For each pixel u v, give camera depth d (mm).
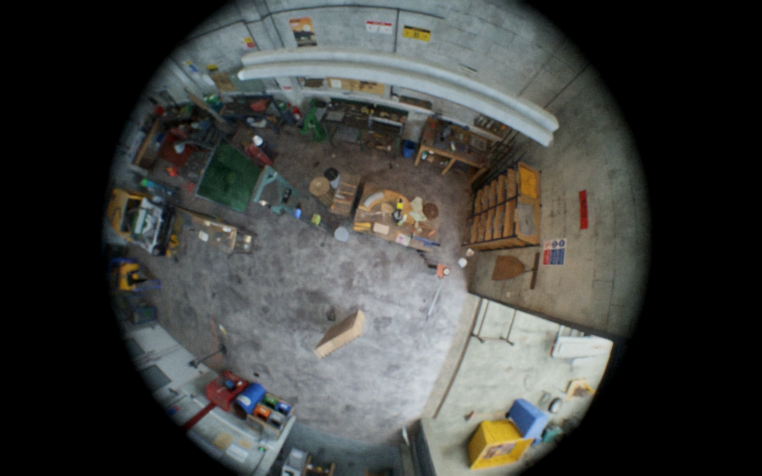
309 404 3223
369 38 1806
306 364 3395
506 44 1284
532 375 3265
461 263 3628
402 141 4141
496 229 2605
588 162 1283
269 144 4154
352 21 1556
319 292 3642
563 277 1482
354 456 2946
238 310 3543
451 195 3949
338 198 3117
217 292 3591
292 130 4208
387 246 3784
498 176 2755
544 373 3251
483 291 3154
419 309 3600
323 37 1848
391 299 3631
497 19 1041
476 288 3447
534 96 1770
